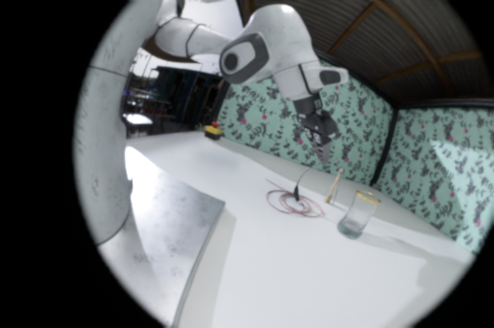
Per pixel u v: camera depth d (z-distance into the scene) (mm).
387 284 84
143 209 78
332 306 65
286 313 54
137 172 115
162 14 98
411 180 587
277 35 152
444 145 391
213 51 260
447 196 298
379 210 423
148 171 137
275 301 68
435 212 338
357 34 886
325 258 149
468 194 165
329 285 98
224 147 546
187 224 108
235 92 704
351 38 999
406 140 711
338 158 849
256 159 568
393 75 1095
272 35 154
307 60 175
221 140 647
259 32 155
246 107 727
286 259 134
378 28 667
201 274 67
